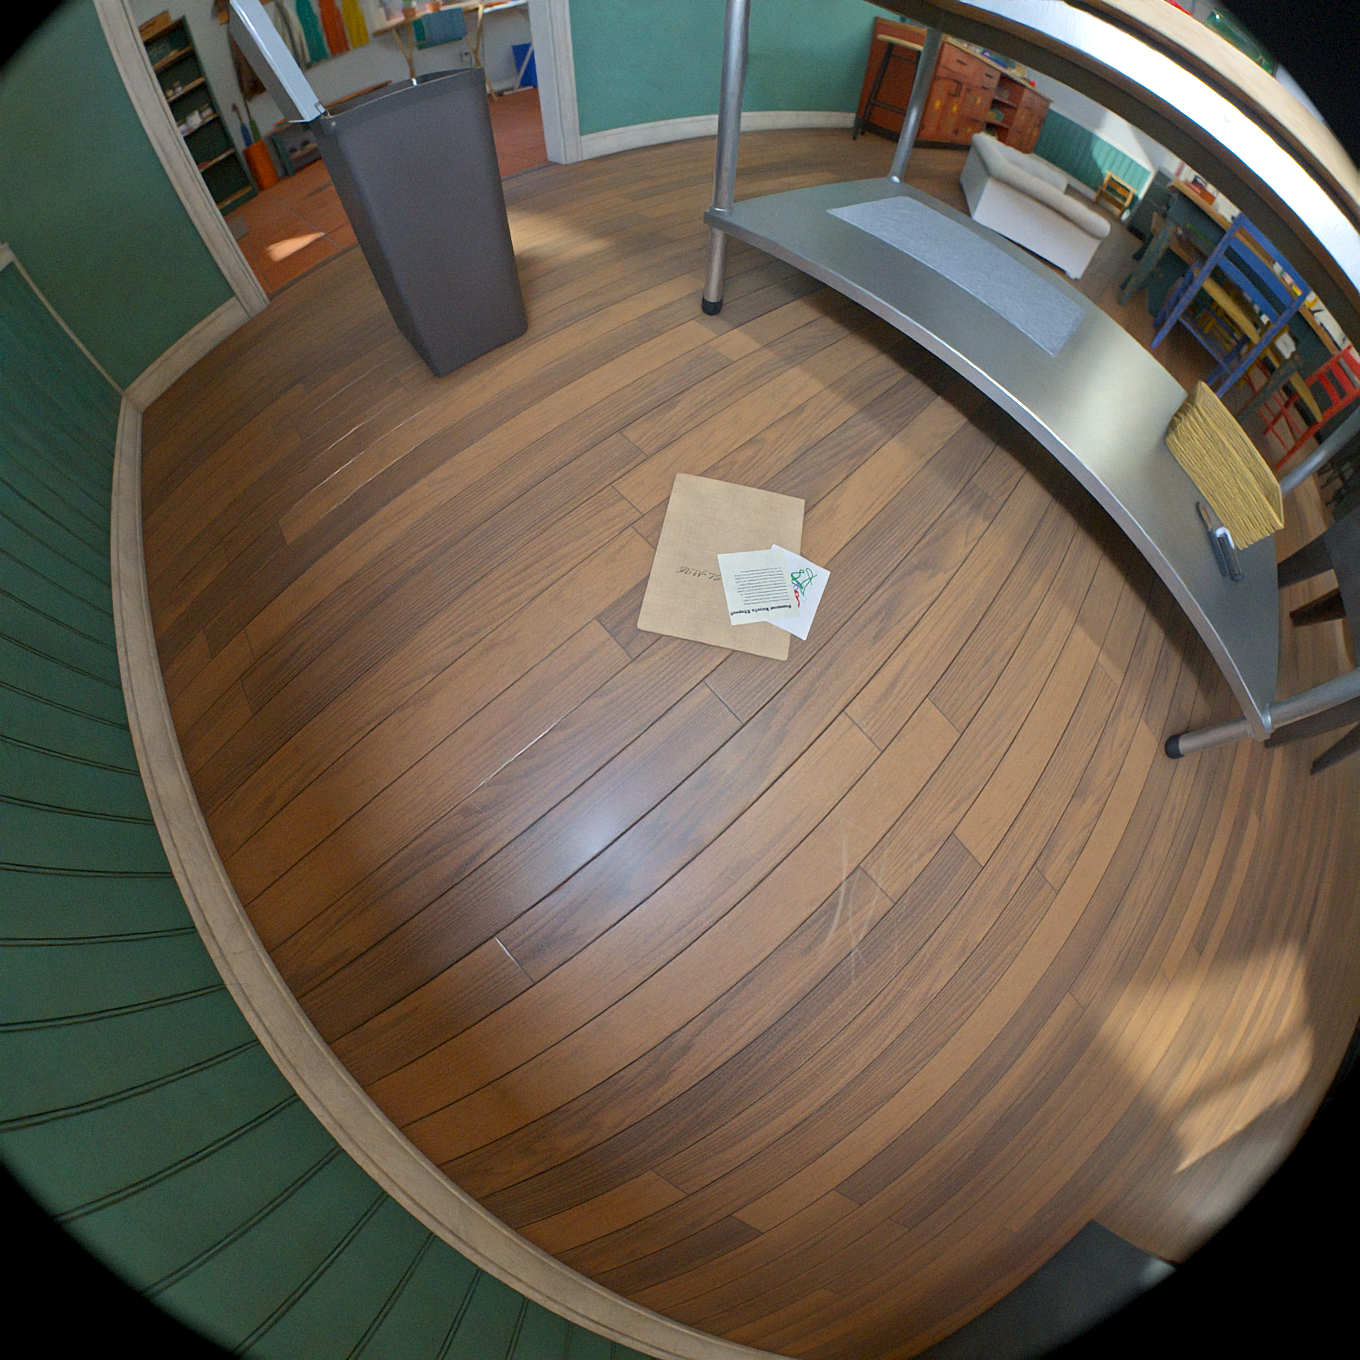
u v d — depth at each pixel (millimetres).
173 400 981
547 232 1143
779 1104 418
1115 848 510
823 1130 393
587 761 608
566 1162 383
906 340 938
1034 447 821
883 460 790
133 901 322
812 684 641
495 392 862
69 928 200
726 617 675
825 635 667
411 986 487
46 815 254
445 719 629
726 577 698
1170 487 489
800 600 684
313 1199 186
